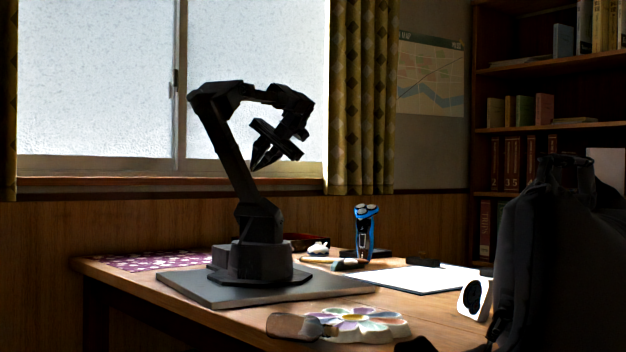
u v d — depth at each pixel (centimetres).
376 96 231.6
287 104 131.7
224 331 99.9
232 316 99.7
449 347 83.7
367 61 225.8
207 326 113.2
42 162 171.8
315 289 116.1
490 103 269.6
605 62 238.8
